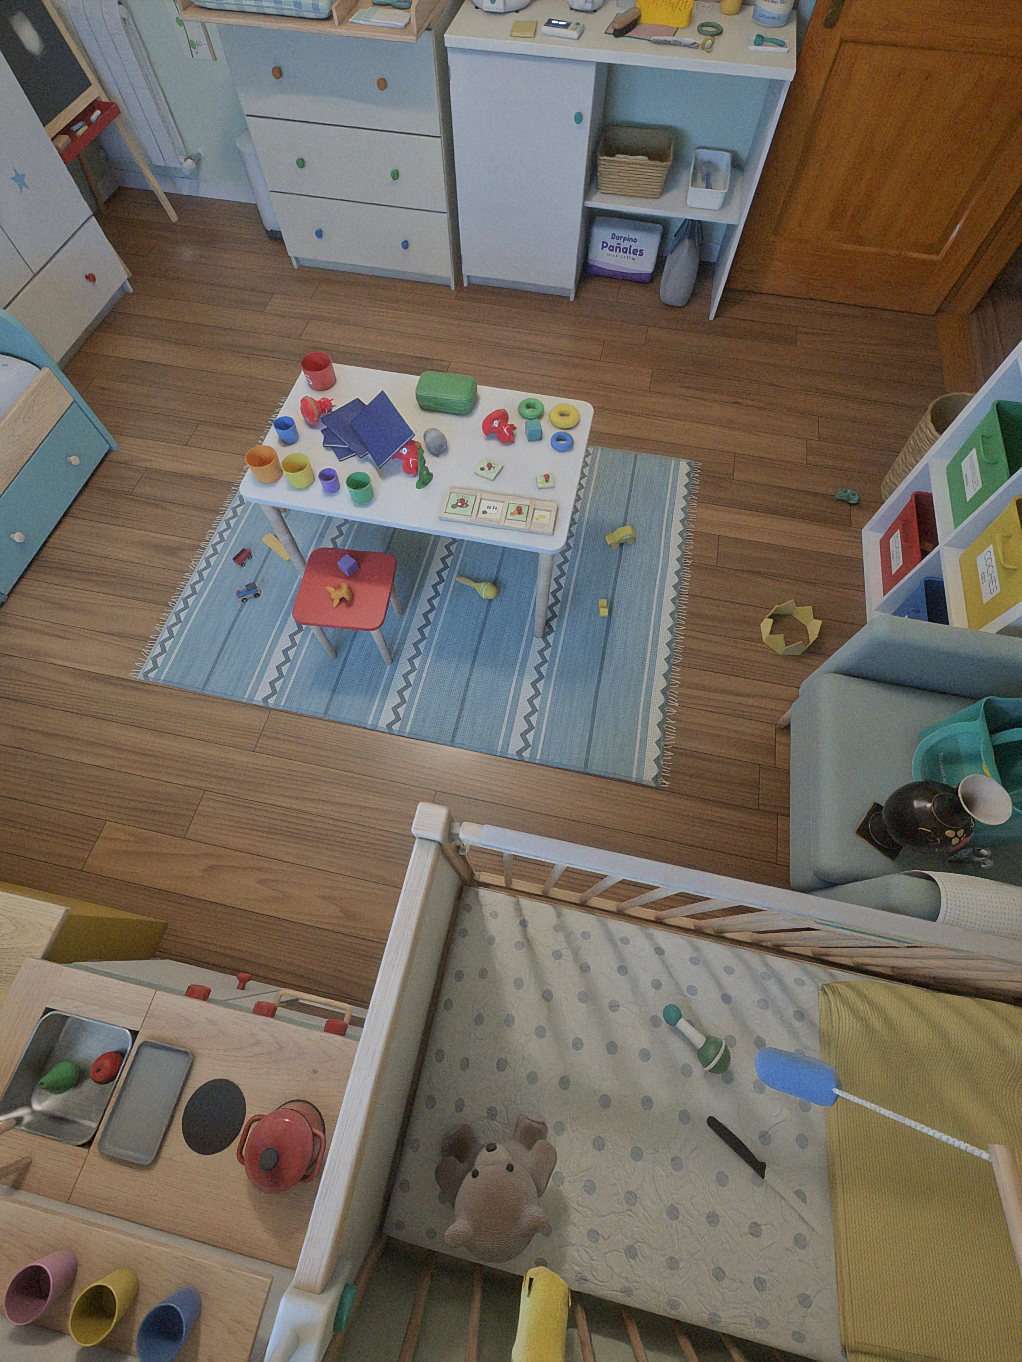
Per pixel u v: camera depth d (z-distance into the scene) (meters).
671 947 1.093
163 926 1.558
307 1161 0.874
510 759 1.779
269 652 1.929
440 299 2.746
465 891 1.159
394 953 0.709
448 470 1.586
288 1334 0.548
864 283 2.640
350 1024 1.226
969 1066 0.975
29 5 2.288
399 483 1.565
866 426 2.397
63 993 1.031
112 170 3.095
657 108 2.429
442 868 0.891
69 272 2.420
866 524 2.135
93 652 1.932
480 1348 0.834
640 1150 0.957
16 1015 1.016
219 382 2.495
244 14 1.925
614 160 2.313
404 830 1.686
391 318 2.684
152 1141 0.939
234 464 2.293
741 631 1.976
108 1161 0.930
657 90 2.380
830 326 2.672
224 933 1.567
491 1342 0.852
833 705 1.397
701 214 2.370
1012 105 2.059
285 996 1.349
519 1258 0.904
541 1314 0.287
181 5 1.922
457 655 1.928
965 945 0.714
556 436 1.614
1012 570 1.403
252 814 1.704
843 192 2.371
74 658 1.922
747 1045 1.022
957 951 0.739
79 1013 1.018
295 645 1.941
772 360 2.570
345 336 2.628
